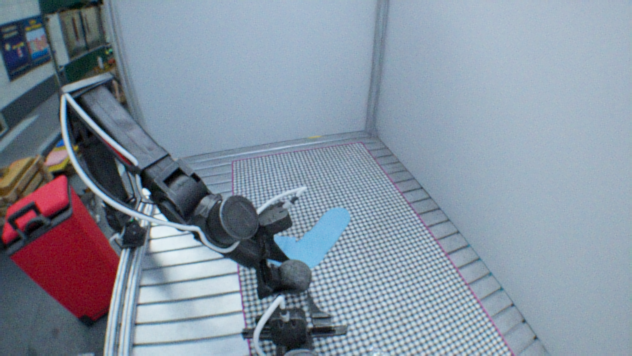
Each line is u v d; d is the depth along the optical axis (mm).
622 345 208
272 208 417
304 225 678
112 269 1109
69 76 2819
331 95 959
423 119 745
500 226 516
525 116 414
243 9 689
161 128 823
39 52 3917
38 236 728
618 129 240
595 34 237
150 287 497
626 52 198
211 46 725
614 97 237
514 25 381
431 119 708
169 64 710
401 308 495
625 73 209
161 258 565
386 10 785
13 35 2850
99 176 401
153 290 493
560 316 351
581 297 311
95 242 1015
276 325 297
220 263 572
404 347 427
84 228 942
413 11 663
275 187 795
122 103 3812
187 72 747
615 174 254
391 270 571
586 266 307
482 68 491
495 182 519
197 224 337
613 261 256
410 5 667
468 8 475
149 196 347
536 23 334
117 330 393
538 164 403
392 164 906
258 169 865
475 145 563
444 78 619
